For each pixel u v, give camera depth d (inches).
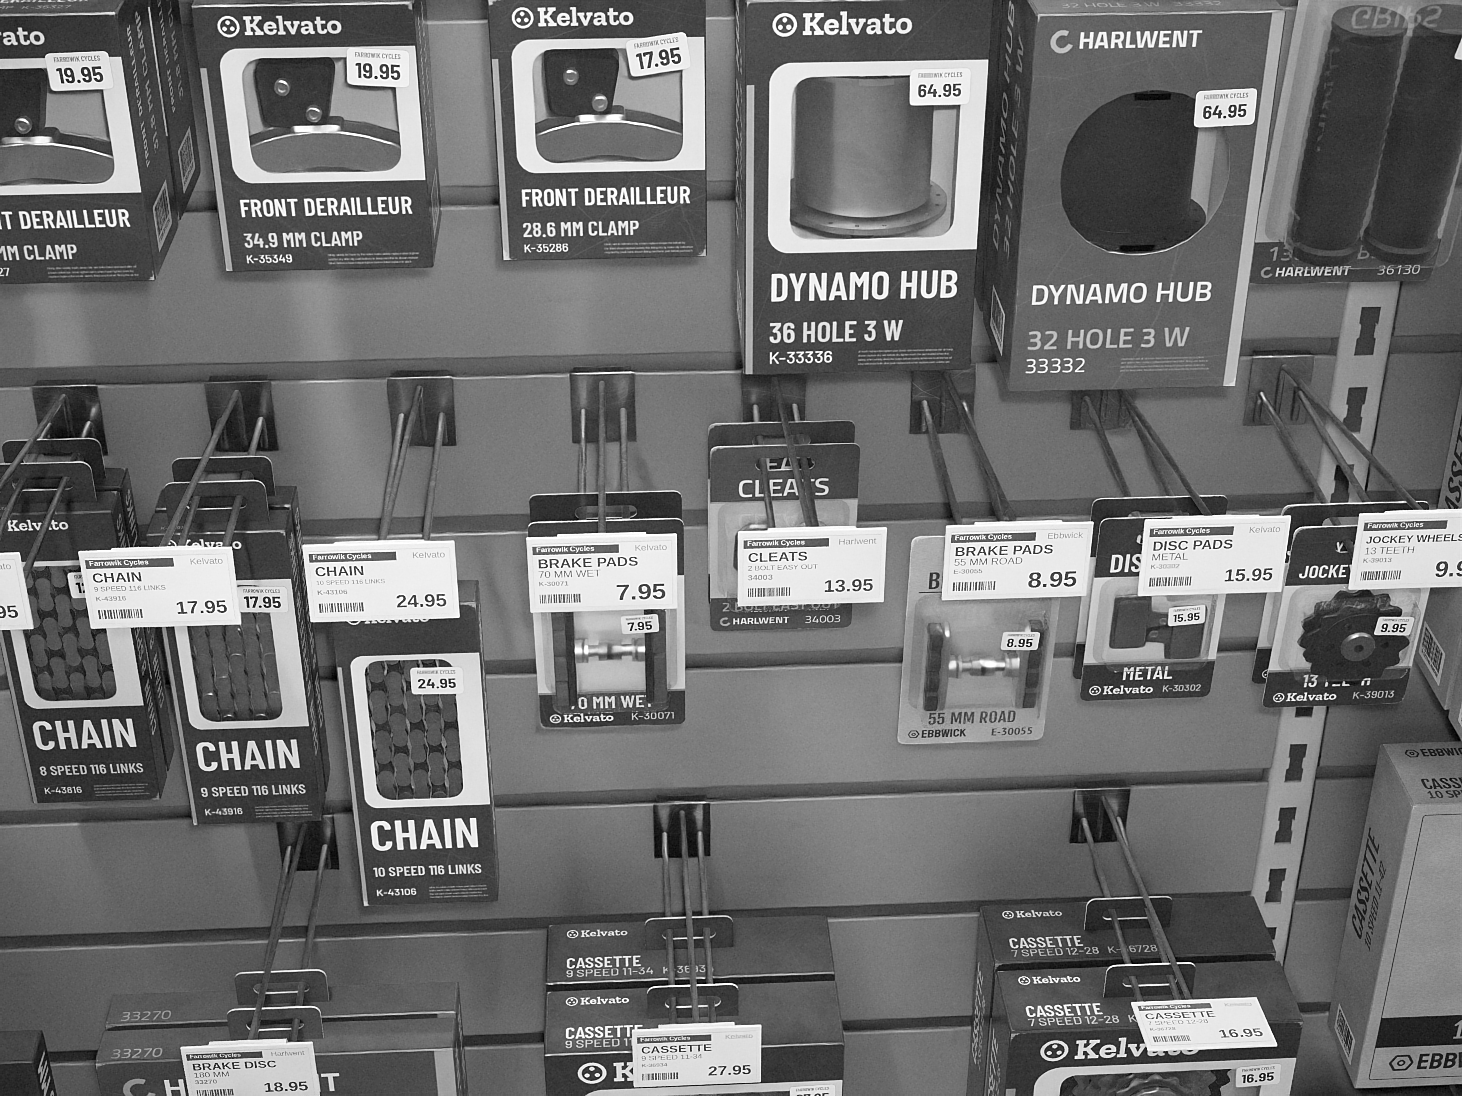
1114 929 50.56
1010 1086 49.29
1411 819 49.33
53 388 46.48
